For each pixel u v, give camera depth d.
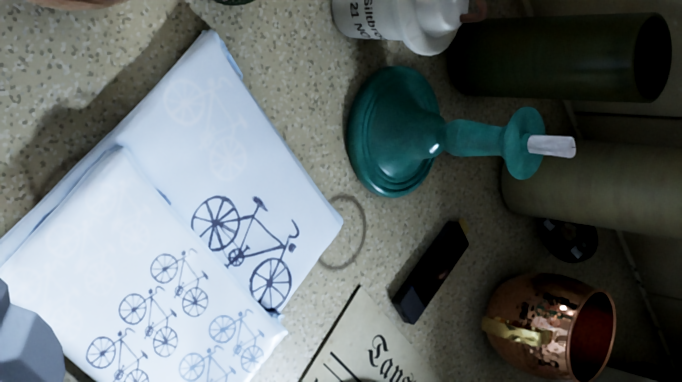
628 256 0.948
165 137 0.467
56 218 0.421
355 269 0.616
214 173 0.498
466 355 0.739
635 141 0.792
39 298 0.419
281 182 0.537
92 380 0.467
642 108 0.752
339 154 0.588
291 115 0.550
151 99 0.459
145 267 0.467
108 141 0.444
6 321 0.084
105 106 0.451
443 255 0.677
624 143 0.684
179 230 0.478
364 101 0.587
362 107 0.586
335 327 0.606
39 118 0.425
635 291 0.982
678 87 0.708
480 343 0.753
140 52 0.462
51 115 0.429
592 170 0.676
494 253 0.750
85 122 0.444
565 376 0.699
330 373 0.608
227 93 0.494
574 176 0.685
